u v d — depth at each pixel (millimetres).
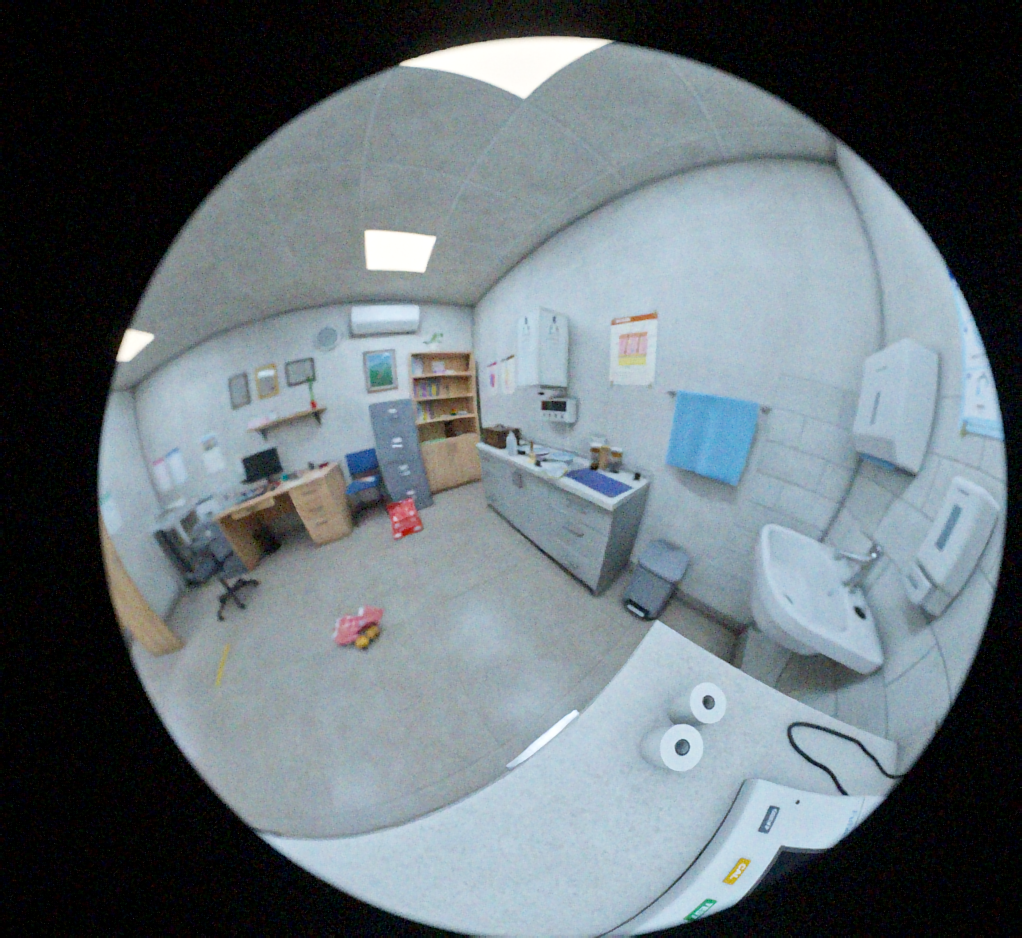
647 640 226
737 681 137
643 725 124
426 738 392
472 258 1075
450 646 837
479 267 1229
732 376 604
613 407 1144
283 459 1154
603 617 1058
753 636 623
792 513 534
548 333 1021
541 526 1401
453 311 1934
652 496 1121
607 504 858
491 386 2218
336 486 1511
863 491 230
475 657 805
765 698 100
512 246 988
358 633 744
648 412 986
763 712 86
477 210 554
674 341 735
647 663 195
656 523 1144
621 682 177
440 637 875
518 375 1239
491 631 959
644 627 967
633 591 1050
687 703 112
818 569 308
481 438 2876
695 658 186
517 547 1650
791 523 542
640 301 757
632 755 96
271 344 634
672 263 541
